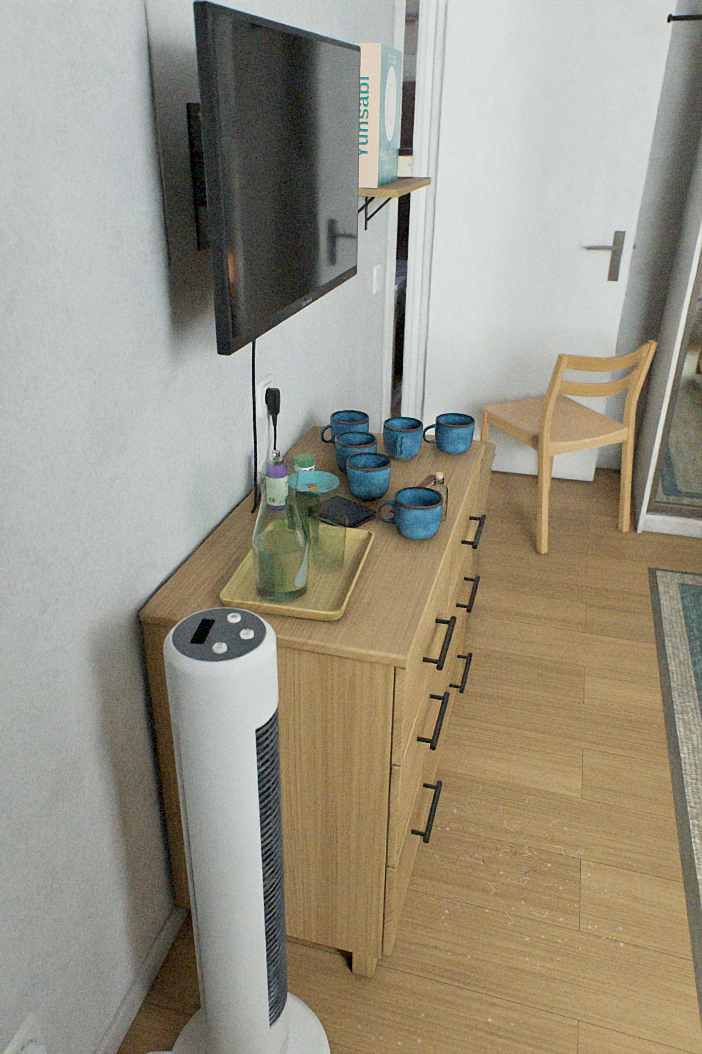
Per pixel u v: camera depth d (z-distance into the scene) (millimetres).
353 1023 1531
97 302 1115
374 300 2645
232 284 1156
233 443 1647
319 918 1541
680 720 2300
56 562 1102
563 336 3538
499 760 2150
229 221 1120
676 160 3332
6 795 1067
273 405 1763
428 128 3351
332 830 1426
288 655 1277
